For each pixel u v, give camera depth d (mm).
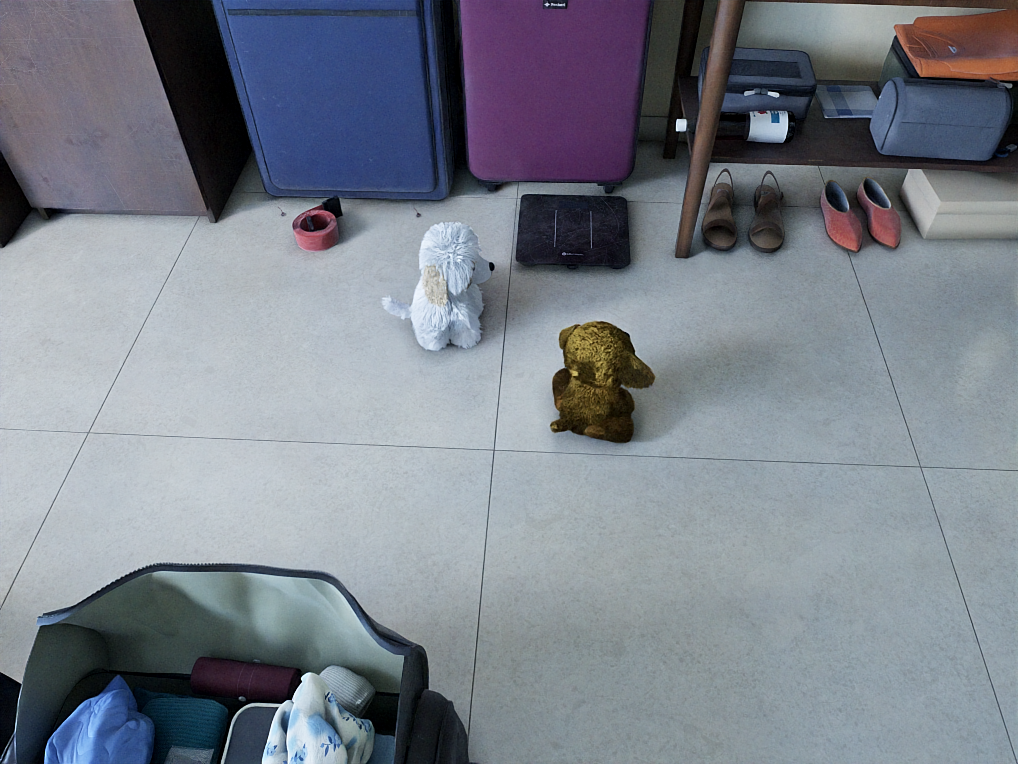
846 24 2048
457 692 1279
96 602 1022
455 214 2108
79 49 1726
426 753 993
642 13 1751
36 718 991
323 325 1838
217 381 1727
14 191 2071
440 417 1655
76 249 2033
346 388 1710
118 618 1080
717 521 1484
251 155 2306
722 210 2075
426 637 1341
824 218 2072
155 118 1846
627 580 1407
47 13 1668
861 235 1986
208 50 2000
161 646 1156
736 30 1549
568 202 2096
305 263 1984
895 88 1735
